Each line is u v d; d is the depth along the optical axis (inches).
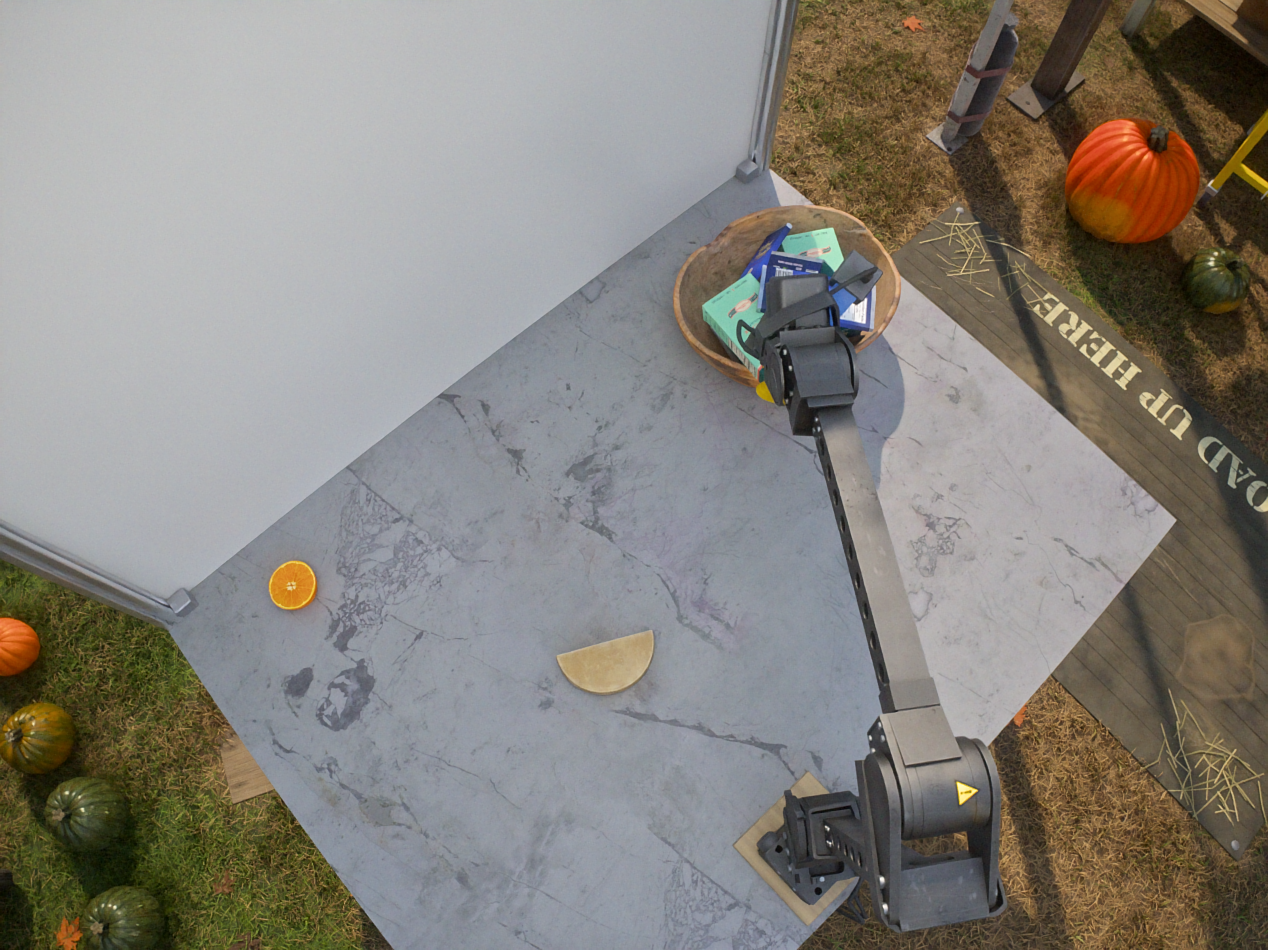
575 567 48.21
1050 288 91.83
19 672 74.31
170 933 67.53
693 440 51.13
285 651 46.35
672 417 51.69
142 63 24.28
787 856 39.75
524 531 49.01
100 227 27.39
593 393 52.30
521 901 41.62
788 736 44.72
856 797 37.41
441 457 50.73
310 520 49.24
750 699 45.46
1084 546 48.59
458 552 48.54
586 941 40.91
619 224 52.70
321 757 44.22
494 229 44.09
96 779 68.97
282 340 38.57
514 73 36.59
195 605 47.01
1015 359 88.39
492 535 48.92
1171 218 86.94
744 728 44.89
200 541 44.98
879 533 27.27
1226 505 82.16
